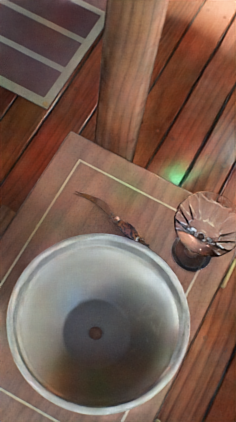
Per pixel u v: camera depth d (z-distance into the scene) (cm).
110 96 110.2
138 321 105.9
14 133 173.1
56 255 100.6
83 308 107.4
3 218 113.5
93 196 115.9
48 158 171.1
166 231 114.9
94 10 190.4
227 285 161.9
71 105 177.8
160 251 113.4
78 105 178.0
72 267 104.0
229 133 178.7
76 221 114.2
